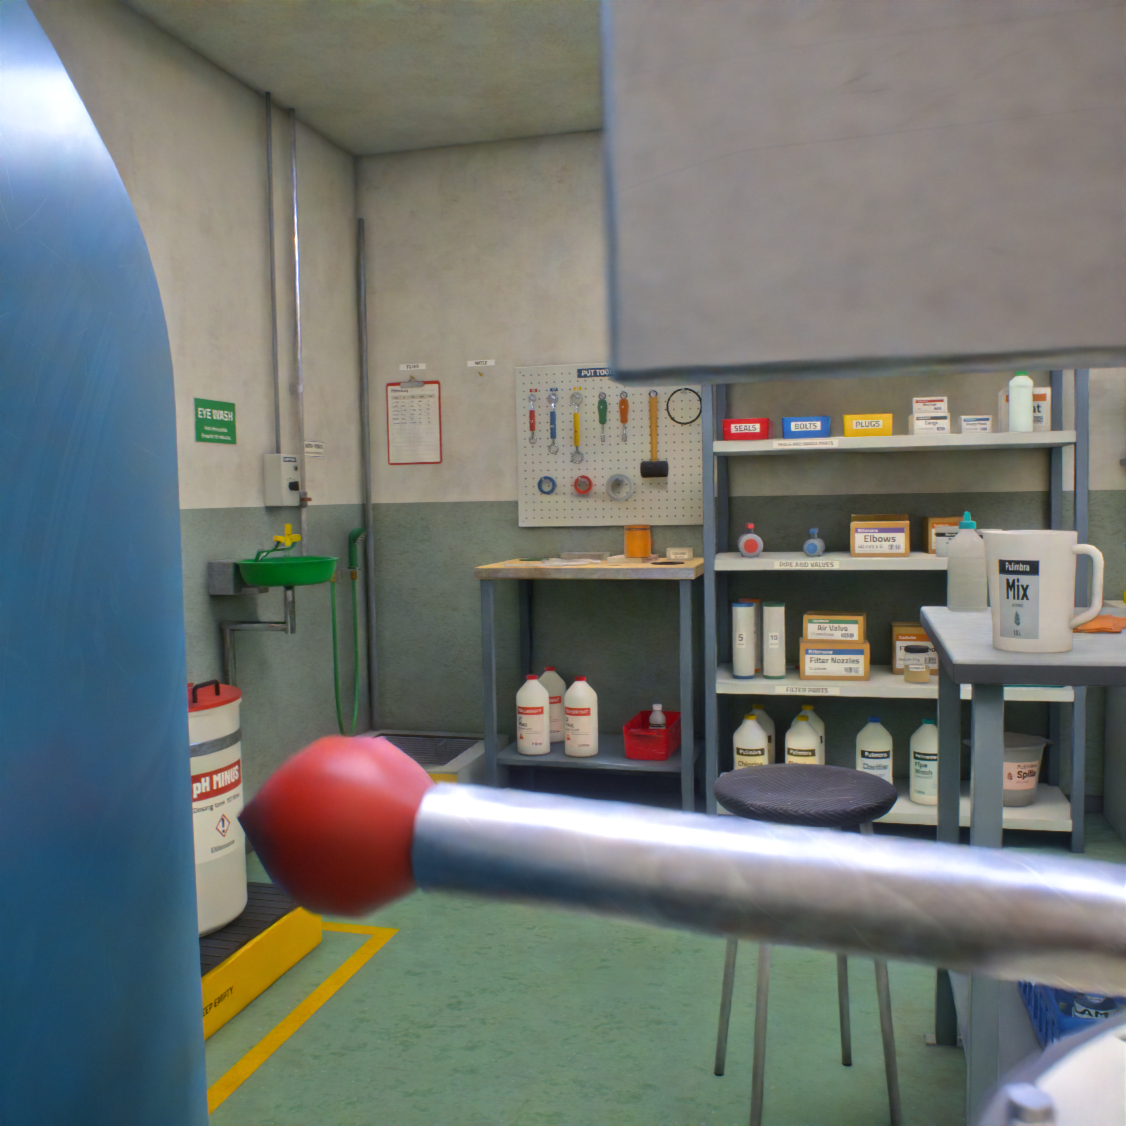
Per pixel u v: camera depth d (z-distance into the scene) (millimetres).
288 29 3017
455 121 3806
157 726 176
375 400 4222
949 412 3684
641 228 122
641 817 168
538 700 3711
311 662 3833
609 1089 2012
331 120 3764
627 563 3676
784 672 3547
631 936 2717
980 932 149
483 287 4081
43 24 2538
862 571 3791
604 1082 2036
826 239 117
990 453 3658
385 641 4275
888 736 3488
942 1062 2075
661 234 122
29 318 126
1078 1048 222
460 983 2470
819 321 118
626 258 123
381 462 4232
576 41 3147
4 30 136
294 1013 2333
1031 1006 1909
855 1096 1966
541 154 3992
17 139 129
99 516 147
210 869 2393
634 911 164
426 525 4200
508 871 167
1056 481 3569
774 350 120
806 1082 2019
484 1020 2291
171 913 181
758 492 3867
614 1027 2250
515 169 4021
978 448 3561
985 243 113
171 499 203
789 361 119
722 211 120
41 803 126
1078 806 3236
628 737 3637
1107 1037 225
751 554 3526
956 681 1487
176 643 203
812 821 1752
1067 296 112
